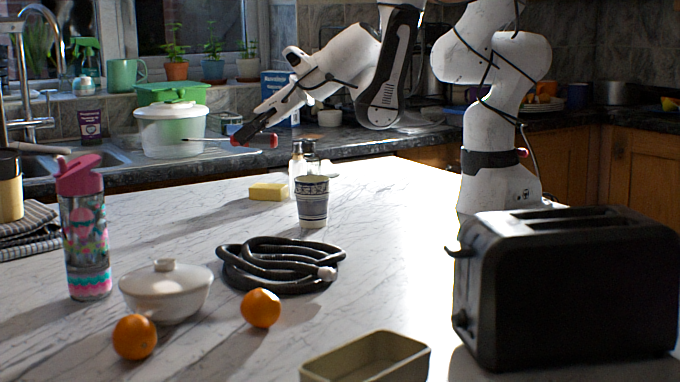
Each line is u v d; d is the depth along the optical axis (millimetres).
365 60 1579
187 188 2004
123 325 1035
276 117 1614
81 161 1234
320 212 1626
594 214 1090
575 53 3643
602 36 3662
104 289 1262
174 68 2807
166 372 1017
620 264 982
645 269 989
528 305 971
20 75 2365
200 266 1204
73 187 1203
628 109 3023
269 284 1258
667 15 3345
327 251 1470
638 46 3496
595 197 3049
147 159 2299
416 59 3209
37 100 2541
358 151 2437
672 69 3360
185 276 1149
